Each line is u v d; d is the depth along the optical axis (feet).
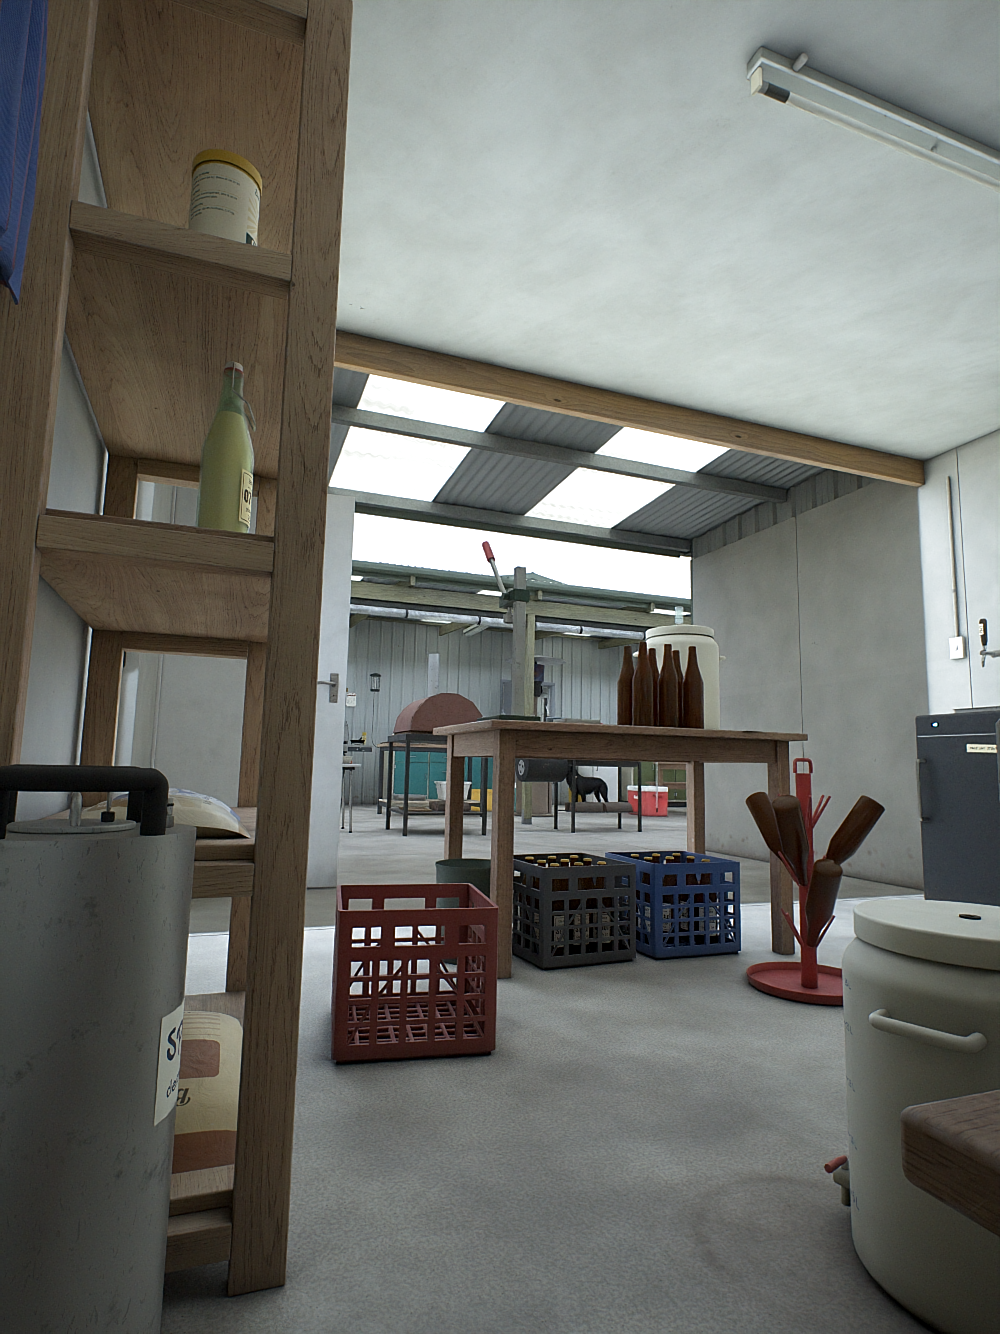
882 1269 2.891
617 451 15.398
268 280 3.340
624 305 9.359
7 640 2.794
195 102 4.122
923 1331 2.716
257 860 3.017
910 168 7.154
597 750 7.786
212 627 5.244
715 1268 3.036
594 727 7.609
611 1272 2.998
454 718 22.116
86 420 4.911
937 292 8.977
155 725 11.510
